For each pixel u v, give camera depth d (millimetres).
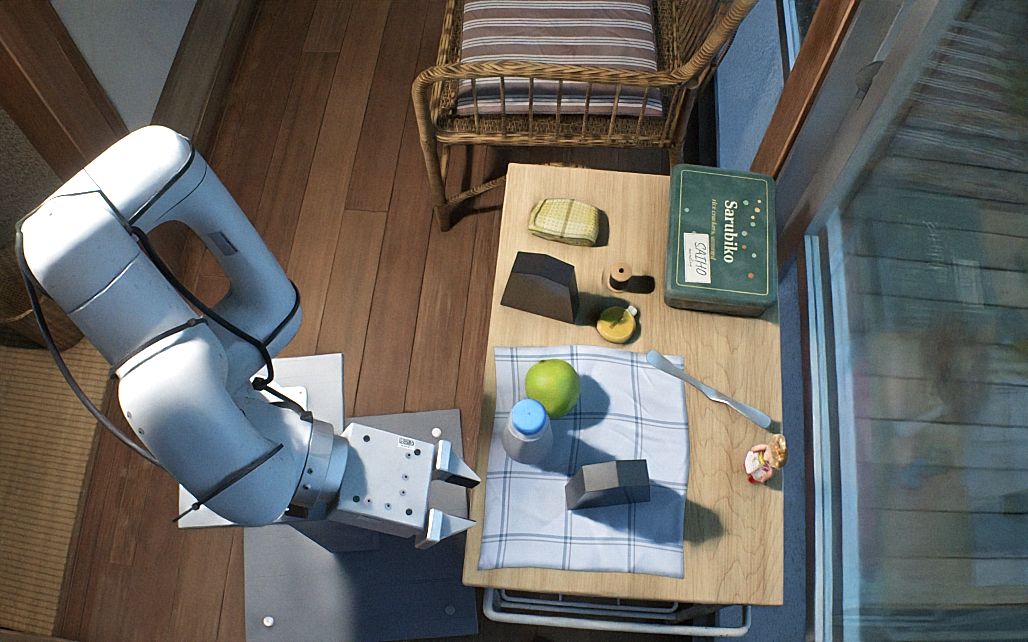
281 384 1081
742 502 1008
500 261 1139
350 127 2073
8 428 1737
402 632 1577
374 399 1785
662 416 1051
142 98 1673
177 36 1799
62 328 1738
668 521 997
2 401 1763
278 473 649
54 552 1628
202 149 2023
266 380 872
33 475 1695
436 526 743
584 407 1056
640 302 1116
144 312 617
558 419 1049
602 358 1082
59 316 1704
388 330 1851
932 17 789
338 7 2241
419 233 1951
